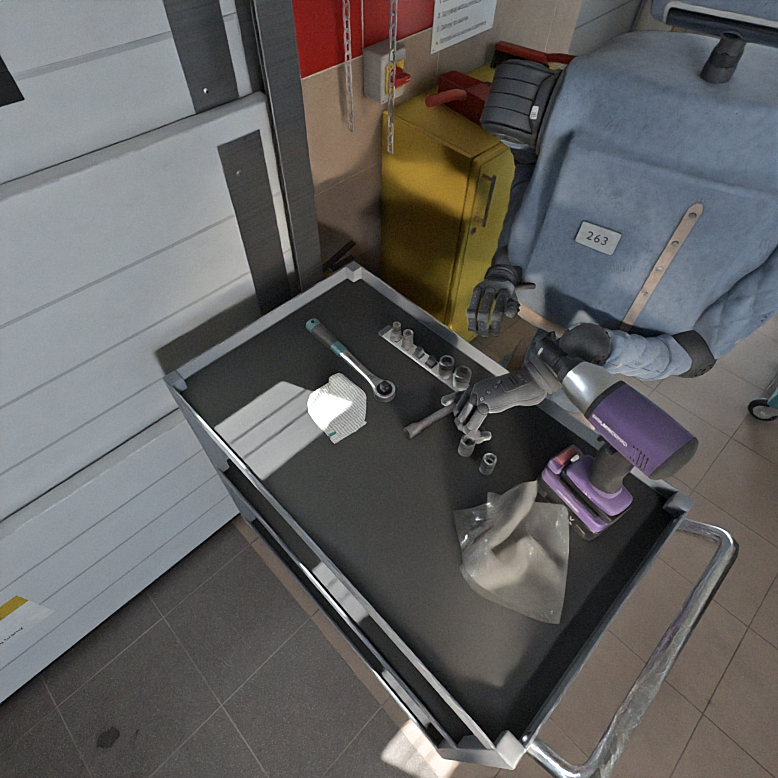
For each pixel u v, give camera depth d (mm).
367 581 734
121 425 1088
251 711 1337
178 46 771
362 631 996
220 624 1458
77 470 1077
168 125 819
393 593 725
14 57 651
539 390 744
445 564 751
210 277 1018
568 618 710
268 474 832
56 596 1213
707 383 2009
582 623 707
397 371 966
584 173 760
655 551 751
